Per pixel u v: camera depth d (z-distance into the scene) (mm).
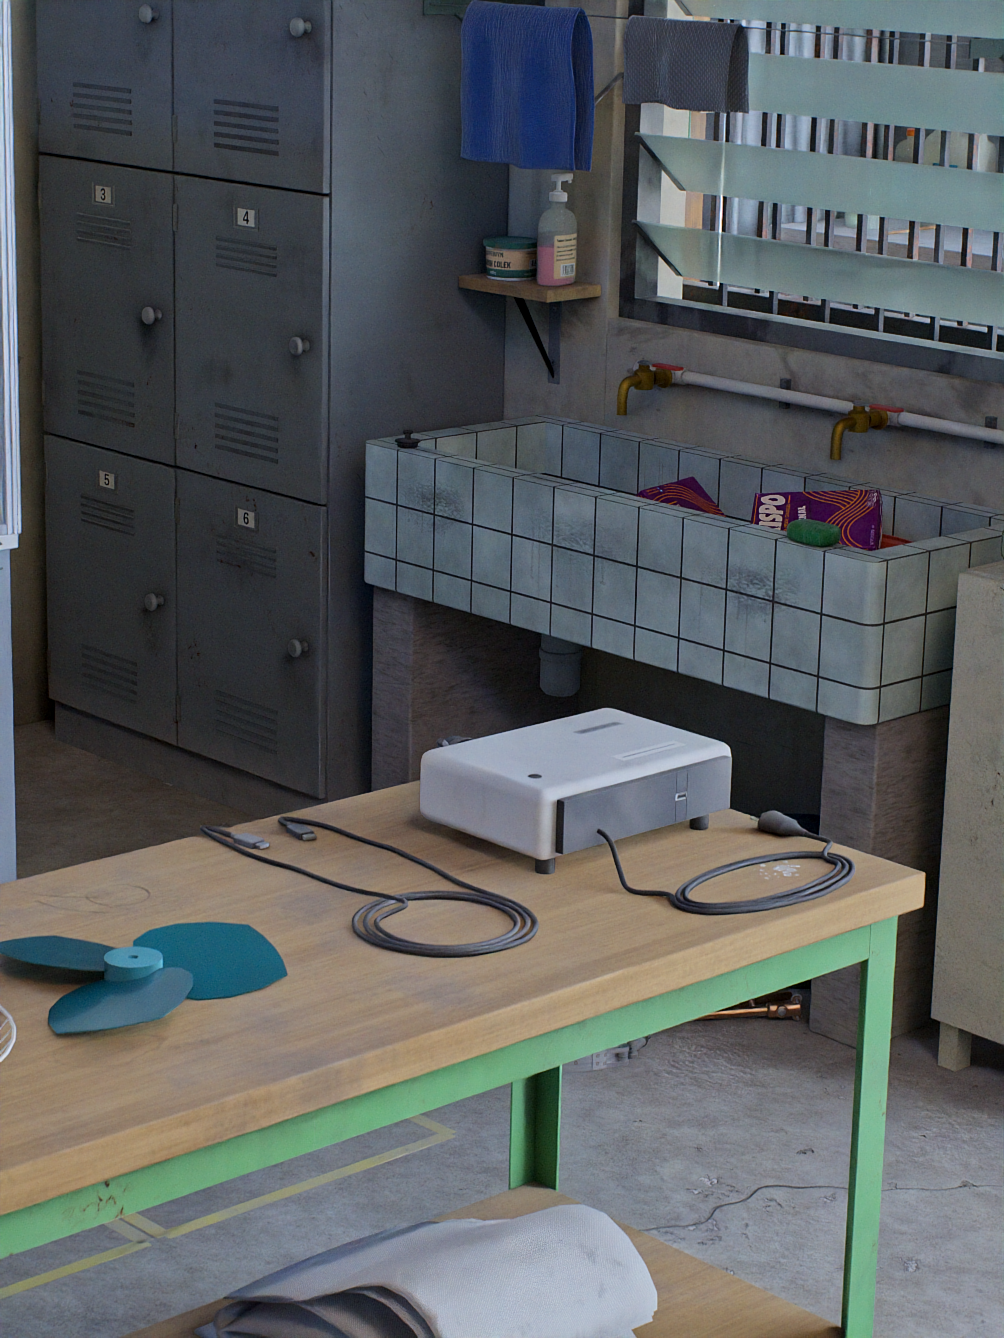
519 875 3206
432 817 3301
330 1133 2738
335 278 5390
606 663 5651
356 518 5544
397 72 5389
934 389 4961
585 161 5115
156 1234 4055
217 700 5816
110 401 5916
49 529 6153
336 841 3303
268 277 5488
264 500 5605
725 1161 4325
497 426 5518
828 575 4581
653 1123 4450
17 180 6102
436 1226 3436
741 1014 4838
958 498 4961
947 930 4600
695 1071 4645
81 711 6208
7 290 4713
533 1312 3120
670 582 4835
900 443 5033
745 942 3059
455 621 5452
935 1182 4272
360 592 5589
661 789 3267
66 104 5866
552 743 3337
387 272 5471
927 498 4975
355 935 3017
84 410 5991
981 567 4492
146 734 6018
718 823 3395
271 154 5420
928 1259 4035
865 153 5326
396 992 2868
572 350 5581
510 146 5195
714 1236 4088
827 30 8505
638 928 3055
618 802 3223
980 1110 4523
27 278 6167
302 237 5397
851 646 4570
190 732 5903
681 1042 4758
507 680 5576
